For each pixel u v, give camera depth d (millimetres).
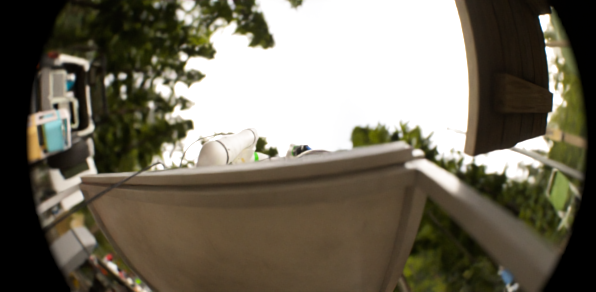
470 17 177
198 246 427
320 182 316
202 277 493
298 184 321
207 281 500
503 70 199
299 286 471
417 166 303
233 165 363
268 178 332
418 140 6882
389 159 321
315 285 469
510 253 65
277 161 355
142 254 507
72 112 932
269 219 381
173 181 341
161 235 431
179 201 327
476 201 152
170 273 524
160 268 523
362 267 440
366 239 401
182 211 388
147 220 416
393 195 364
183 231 412
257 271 448
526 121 226
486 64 201
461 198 172
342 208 371
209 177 334
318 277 452
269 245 407
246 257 427
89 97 1175
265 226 388
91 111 1243
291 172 328
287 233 393
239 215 381
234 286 493
